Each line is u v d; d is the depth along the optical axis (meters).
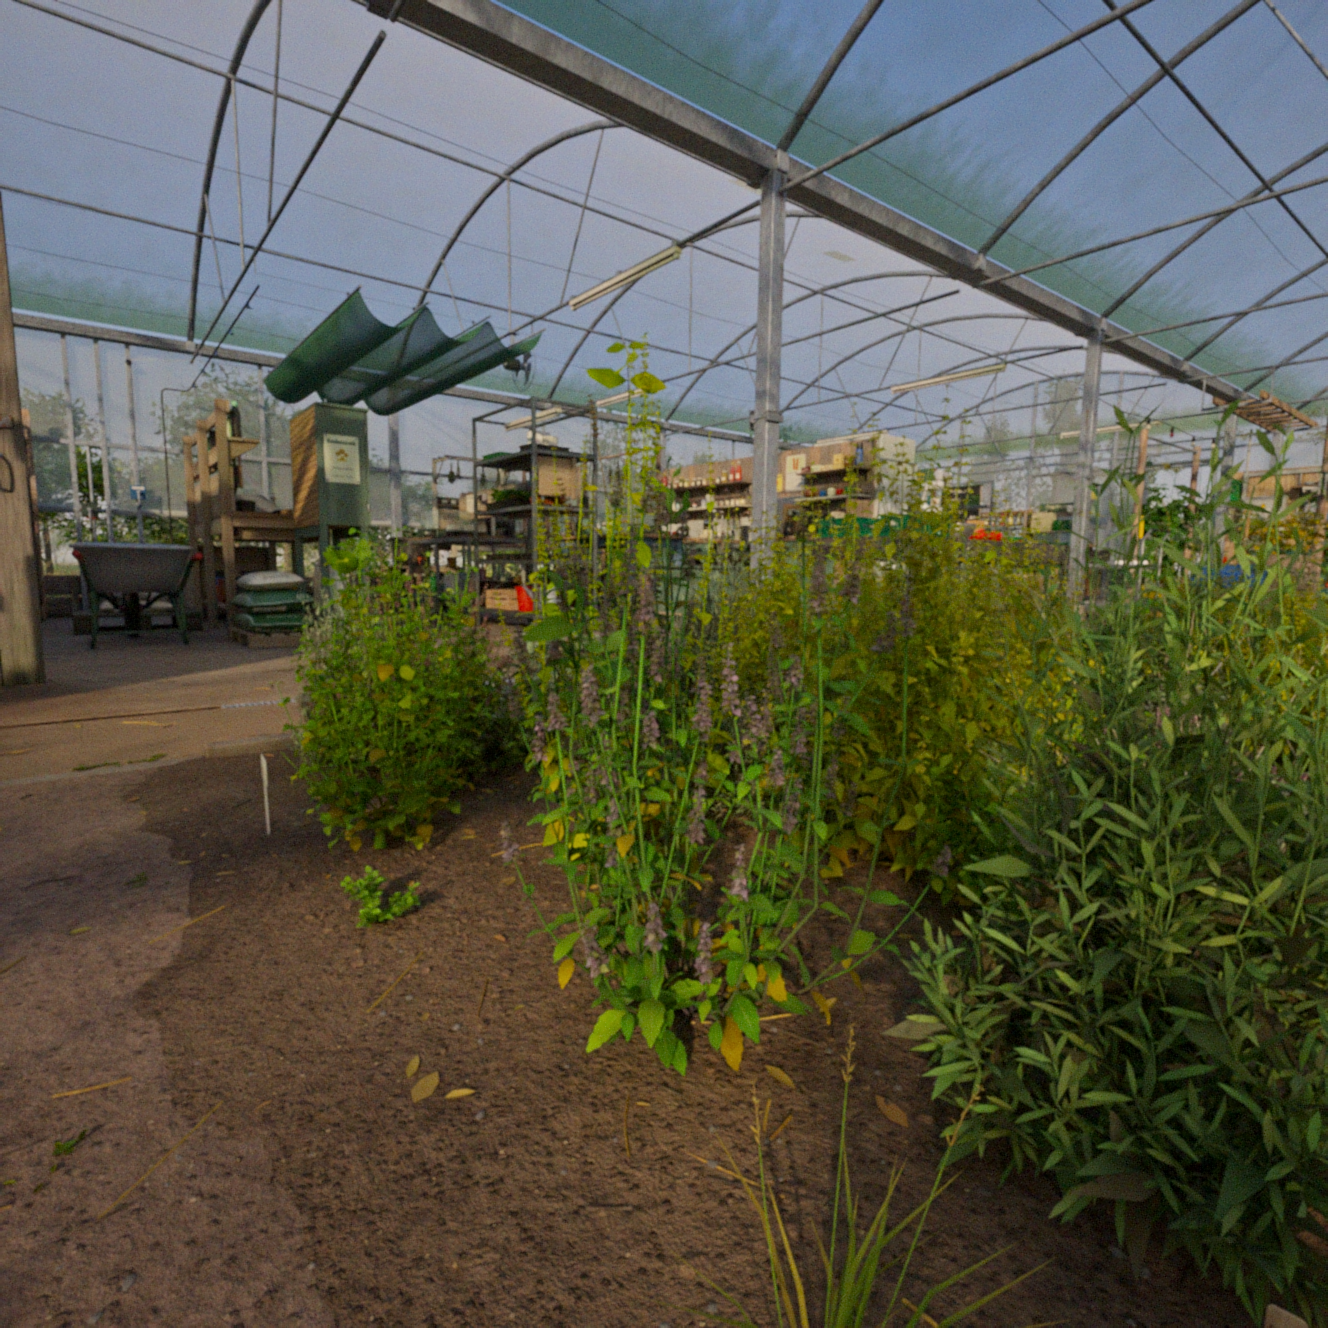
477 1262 0.554
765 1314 0.517
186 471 6.476
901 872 1.280
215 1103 0.722
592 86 3.215
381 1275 0.549
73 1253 0.564
